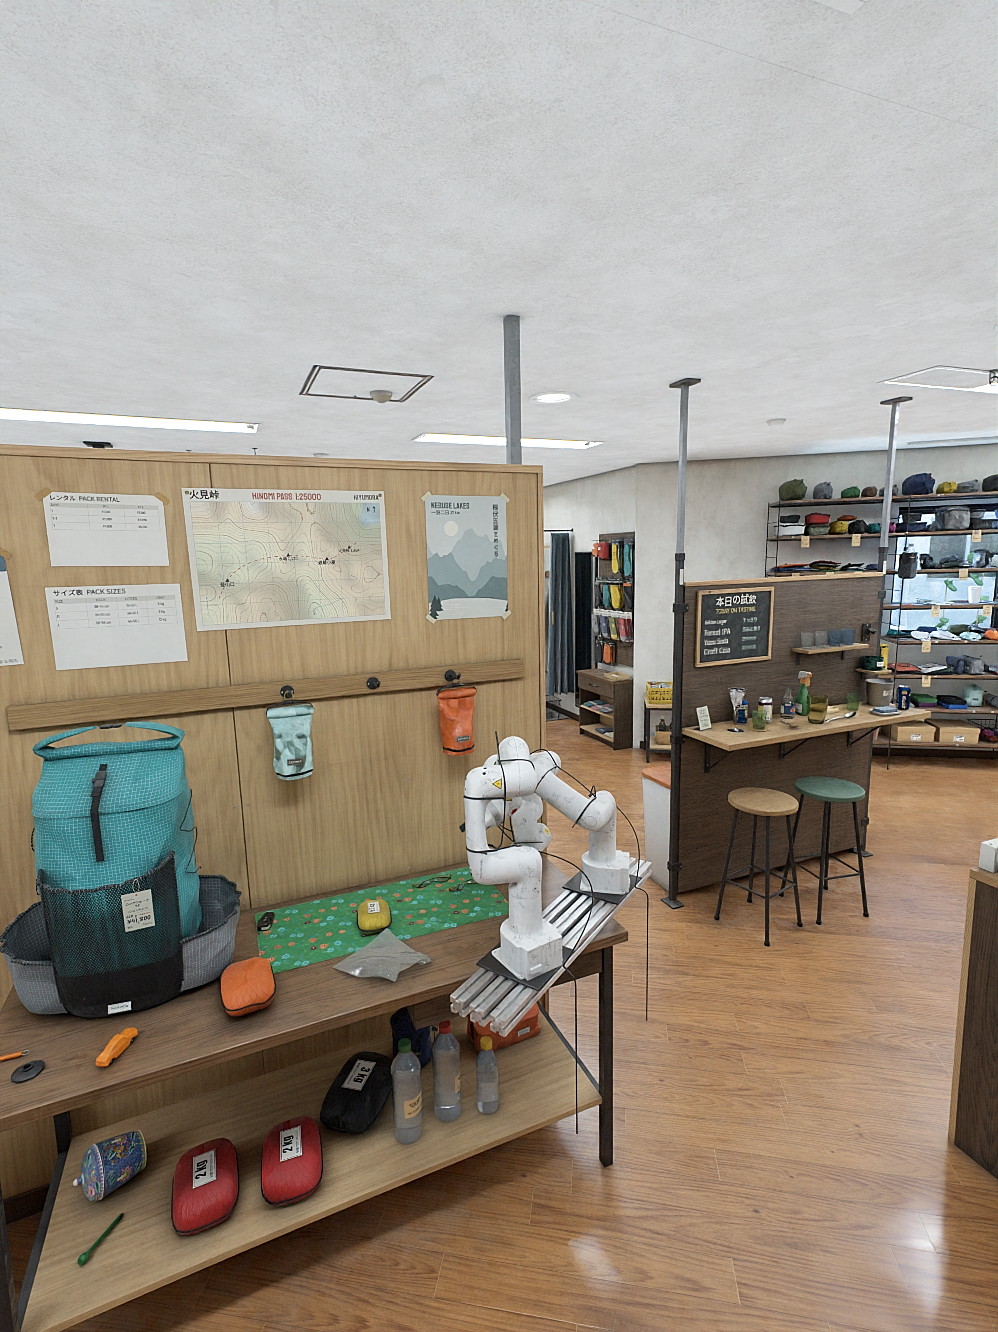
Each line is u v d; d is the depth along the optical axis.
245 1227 1.562
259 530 1.812
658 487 5.509
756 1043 2.374
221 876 1.679
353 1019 1.506
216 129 1.151
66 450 1.617
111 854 1.434
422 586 2.018
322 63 1.005
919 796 4.652
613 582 5.919
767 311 2.077
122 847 1.438
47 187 1.323
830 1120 2.061
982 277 1.885
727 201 1.421
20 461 1.589
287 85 1.049
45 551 1.633
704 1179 1.877
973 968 1.873
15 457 1.584
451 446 4.415
